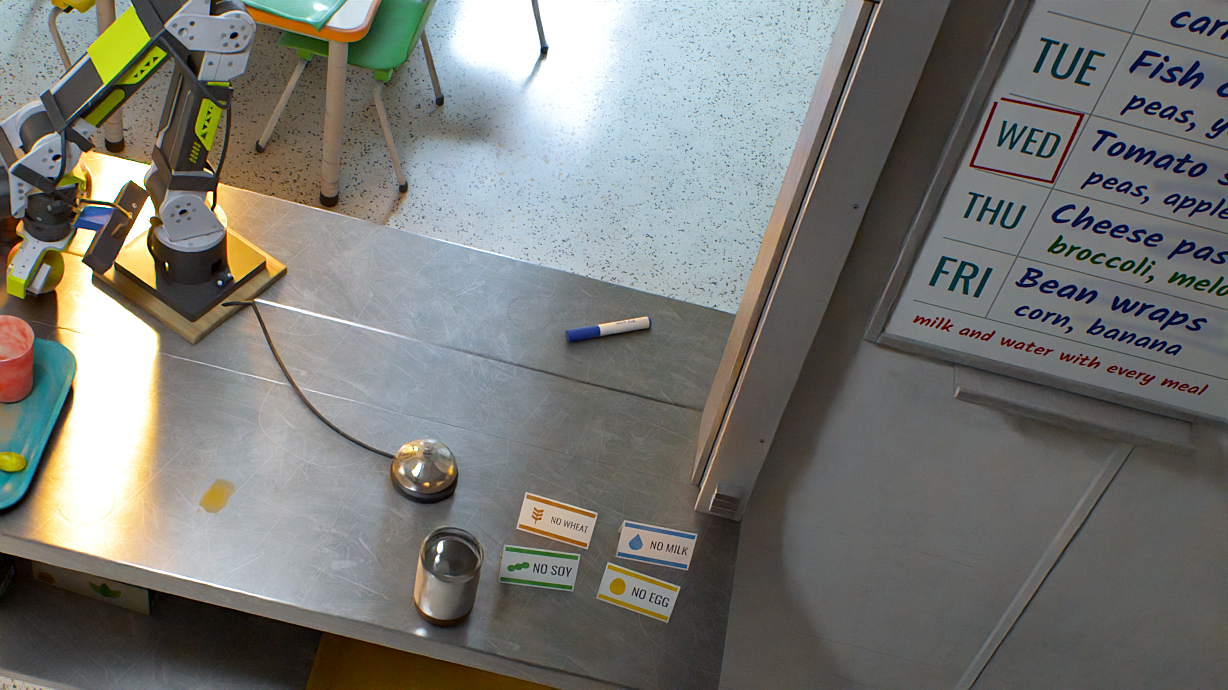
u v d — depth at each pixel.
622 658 1.955
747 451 2.003
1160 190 1.646
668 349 2.269
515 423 2.143
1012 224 1.710
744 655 2.412
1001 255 1.744
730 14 4.289
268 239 2.262
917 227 1.729
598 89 4.014
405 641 1.937
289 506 2.003
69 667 2.217
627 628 1.982
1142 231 1.689
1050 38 1.537
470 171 3.761
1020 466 2.005
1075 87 1.573
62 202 1.945
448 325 2.225
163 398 2.067
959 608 2.240
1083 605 2.189
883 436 2.006
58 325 2.108
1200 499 1.996
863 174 1.655
